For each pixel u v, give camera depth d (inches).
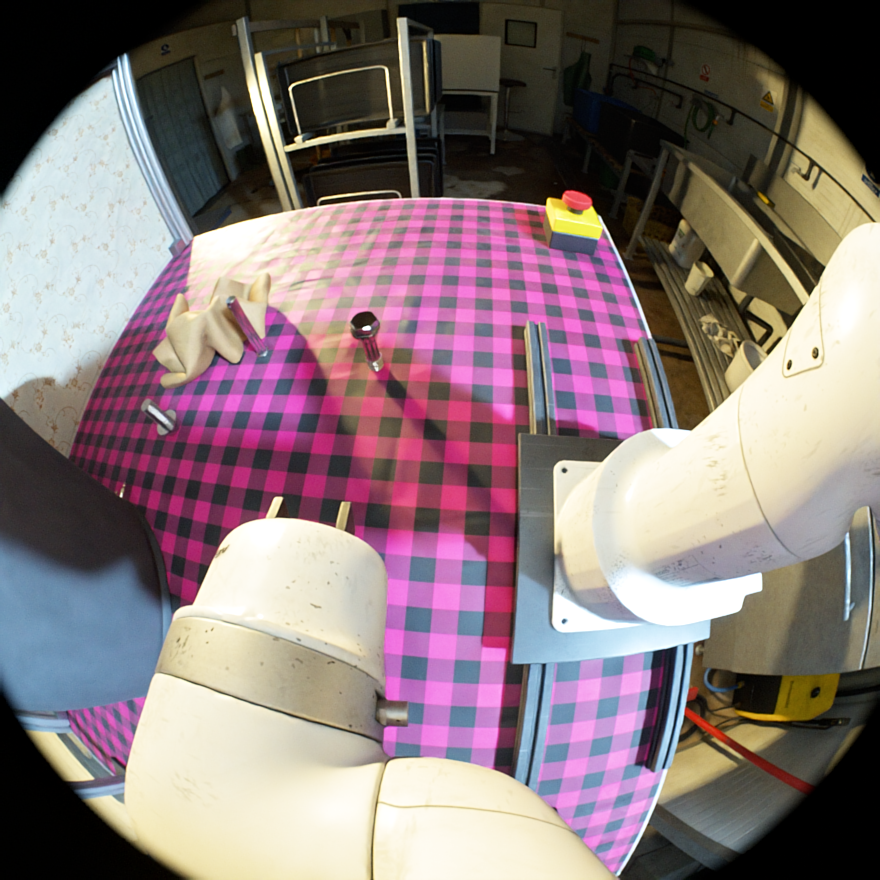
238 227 19.99
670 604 6.12
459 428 12.44
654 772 6.15
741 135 31.69
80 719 5.43
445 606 10.01
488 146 104.06
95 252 11.34
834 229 18.88
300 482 11.72
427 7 124.22
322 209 19.69
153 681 2.15
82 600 5.00
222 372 13.93
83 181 6.84
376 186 50.26
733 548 3.79
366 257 16.73
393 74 29.31
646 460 7.46
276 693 2.38
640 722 7.80
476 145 104.49
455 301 15.04
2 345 5.26
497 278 15.71
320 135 126.97
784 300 33.09
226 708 2.01
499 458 11.95
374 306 15.06
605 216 79.46
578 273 16.00
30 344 7.84
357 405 12.92
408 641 9.57
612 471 7.46
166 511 11.23
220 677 2.25
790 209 27.75
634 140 59.32
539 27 57.10
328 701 2.64
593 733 7.87
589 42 61.58
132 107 6.06
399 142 53.26
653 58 40.73
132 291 16.41
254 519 11.17
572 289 15.44
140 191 13.00
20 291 5.62
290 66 24.59
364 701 3.01
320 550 4.47
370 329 11.13
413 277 15.83
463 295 15.20
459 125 92.76
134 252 15.25
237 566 3.98
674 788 18.34
